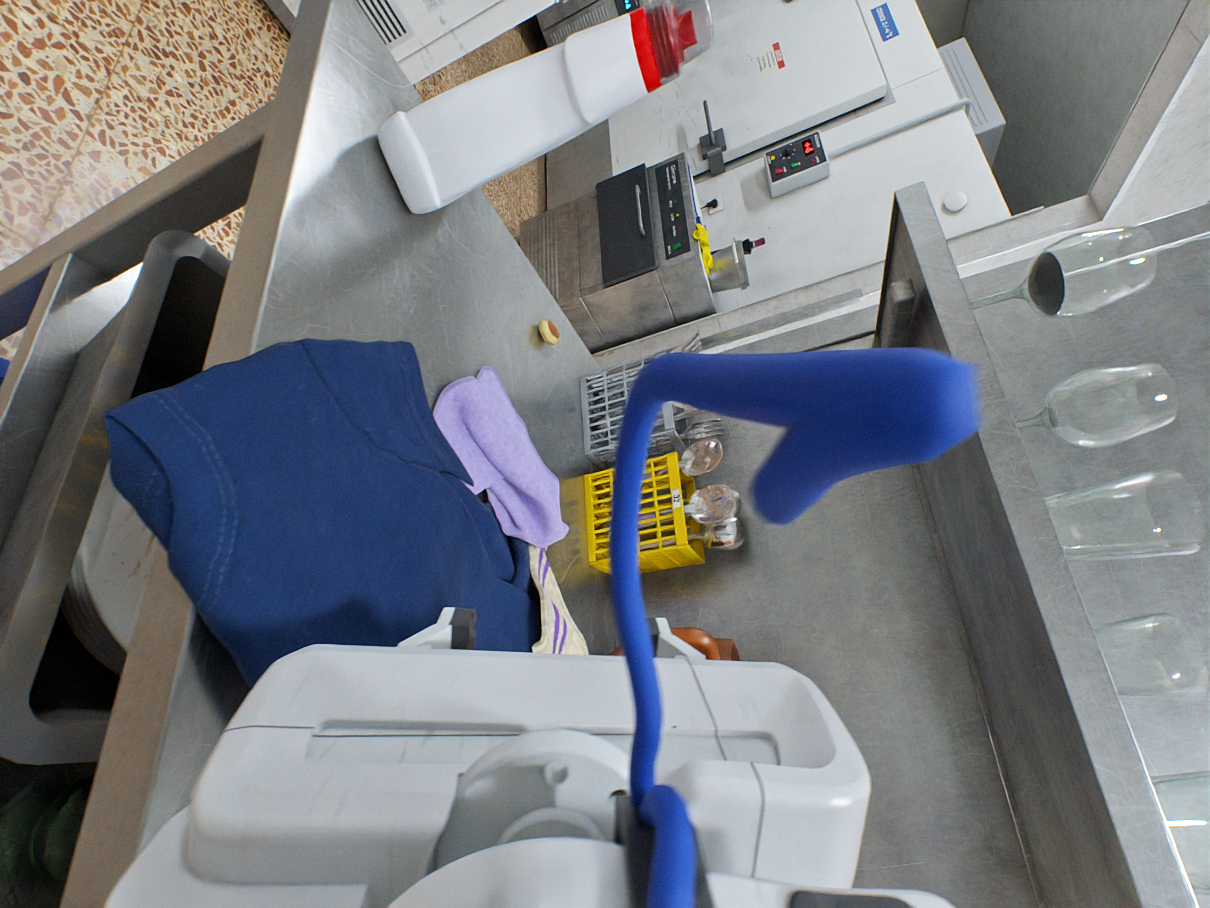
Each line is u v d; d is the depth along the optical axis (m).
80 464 0.365
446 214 0.493
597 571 0.698
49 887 0.429
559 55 0.374
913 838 0.581
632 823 0.099
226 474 0.247
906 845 0.581
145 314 0.421
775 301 2.348
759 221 2.763
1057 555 0.406
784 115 2.823
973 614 0.579
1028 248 2.036
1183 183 1.822
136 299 0.417
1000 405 0.454
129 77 1.065
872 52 2.736
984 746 0.583
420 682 0.173
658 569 0.748
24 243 0.861
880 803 0.601
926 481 0.666
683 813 0.079
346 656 0.181
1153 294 0.661
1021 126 3.706
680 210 2.252
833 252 2.542
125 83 1.055
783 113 2.830
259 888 0.122
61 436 0.449
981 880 0.550
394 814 0.128
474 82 0.376
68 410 0.464
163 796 0.207
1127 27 2.635
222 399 0.257
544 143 0.401
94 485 0.370
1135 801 0.348
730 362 0.052
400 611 0.304
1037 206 3.695
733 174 2.931
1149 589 0.573
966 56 3.188
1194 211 0.668
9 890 0.409
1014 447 0.440
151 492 0.226
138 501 0.226
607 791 0.137
